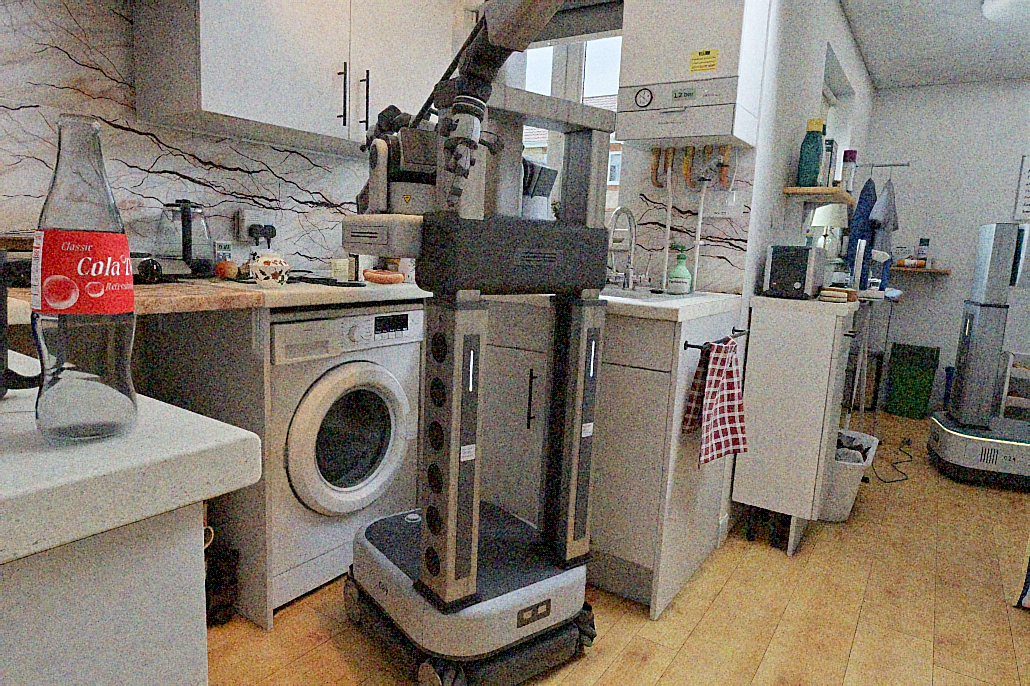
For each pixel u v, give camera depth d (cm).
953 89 427.5
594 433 158.1
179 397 183.7
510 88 129.1
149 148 185.7
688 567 205.7
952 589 209.1
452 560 136.8
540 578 153.4
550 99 135.7
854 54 356.5
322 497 180.0
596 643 171.9
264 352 159.0
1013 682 163.3
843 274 330.3
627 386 181.3
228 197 208.0
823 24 275.4
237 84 171.2
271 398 167.2
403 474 214.2
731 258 218.9
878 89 451.5
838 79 349.7
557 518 160.3
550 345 159.1
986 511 277.2
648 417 178.7
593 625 165.8
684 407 181.4
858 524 257.4
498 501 211.5
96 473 37.5
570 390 154.2
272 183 220.8
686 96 196.6
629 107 207.2
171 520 43.6
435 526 139.3
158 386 189.8
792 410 222.2
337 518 191.9
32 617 37.2
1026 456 297.8
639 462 181.6
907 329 456.2
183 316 178.2
